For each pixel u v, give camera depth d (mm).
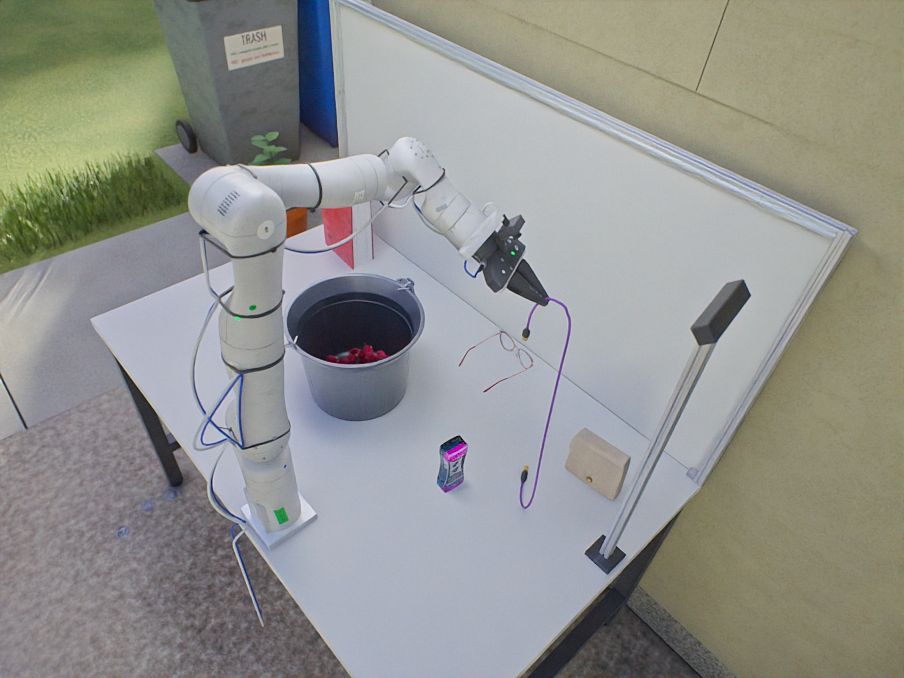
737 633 1649
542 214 1440
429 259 1868
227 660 1812
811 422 1223
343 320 1581
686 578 1714
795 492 1321
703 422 1359
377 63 1641
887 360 1058
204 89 3303
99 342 2662
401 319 1531
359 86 1745
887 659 1322
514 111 1365
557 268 1482
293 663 1817
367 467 1404
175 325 1683
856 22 889
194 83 3362
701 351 872
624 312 1387
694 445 1408
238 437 1012
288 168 876
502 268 1052
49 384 2485
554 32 1277
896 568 1218
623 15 1153
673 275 1247
